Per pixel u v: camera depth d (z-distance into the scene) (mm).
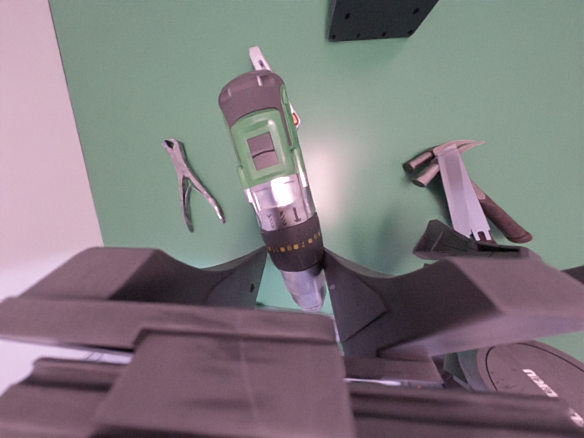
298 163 100
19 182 269
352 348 76
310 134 296
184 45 281
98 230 383
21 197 272
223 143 314
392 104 274
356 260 345
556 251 304
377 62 262
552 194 283
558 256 306
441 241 212
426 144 283
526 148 271
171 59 288
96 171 352
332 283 105
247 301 93
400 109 274
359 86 272
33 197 285
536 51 242
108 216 375
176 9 270
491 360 102
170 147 311
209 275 53
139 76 300
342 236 335
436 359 330
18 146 266
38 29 277
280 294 382
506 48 244
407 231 321
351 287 73
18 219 271
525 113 260
